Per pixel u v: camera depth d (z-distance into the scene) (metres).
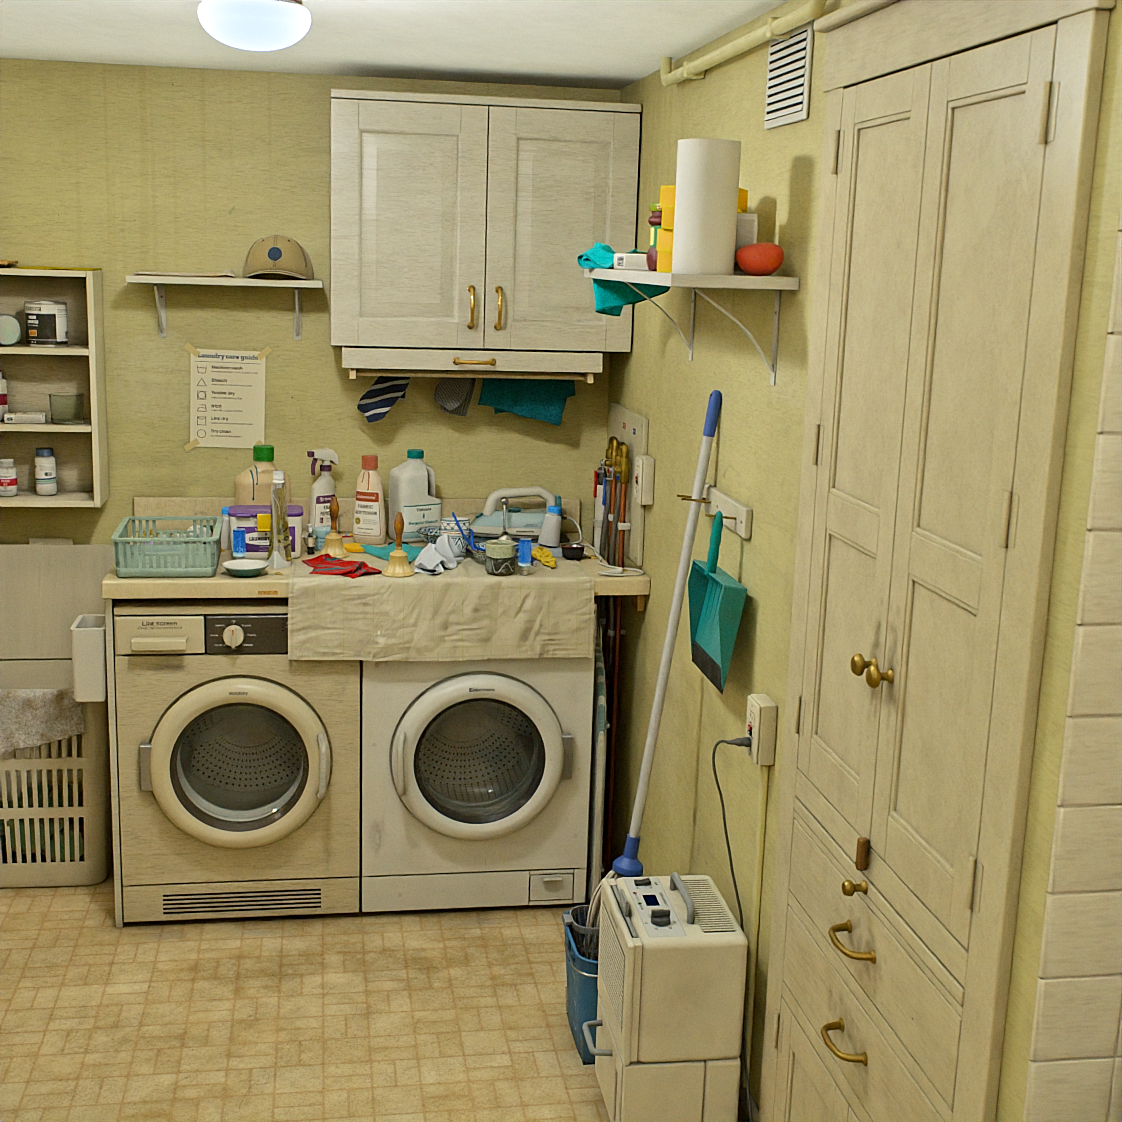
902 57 2.048
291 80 3.937
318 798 3.679
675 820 3.467
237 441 4.110
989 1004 1.796
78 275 3.783
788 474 2.624
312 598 3.580
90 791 3.882
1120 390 1.569
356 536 4.042
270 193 3.989
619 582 3.706
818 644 2.416
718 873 3.093
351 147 3.693
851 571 2.281
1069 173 1.599
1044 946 1.702
